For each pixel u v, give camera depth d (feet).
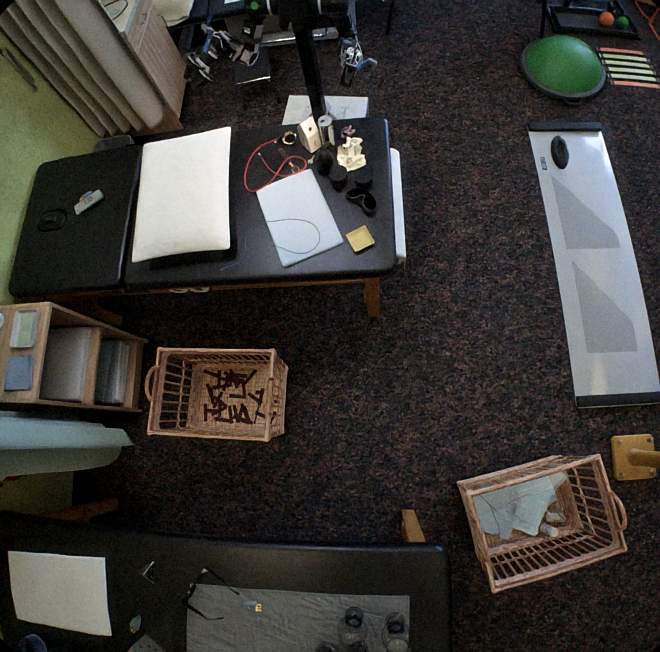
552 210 7.426
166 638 4.118
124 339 7.434
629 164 7.487
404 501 6.495
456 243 7.507
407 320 7.252
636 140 7.603
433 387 6.899
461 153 7.982
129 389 7.196
